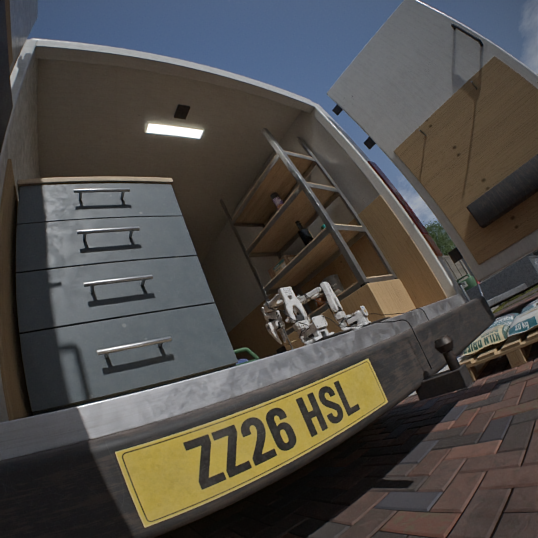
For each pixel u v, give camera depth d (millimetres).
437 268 1363
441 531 473
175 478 343
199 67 1299
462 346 861
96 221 753
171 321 722
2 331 454
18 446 321
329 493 978
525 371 1158
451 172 1181
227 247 3079
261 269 2711
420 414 1481
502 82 845
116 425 402
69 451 305
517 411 827
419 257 1430
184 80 1385
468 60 927
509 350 1346
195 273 822
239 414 427
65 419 371
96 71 1132
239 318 3203
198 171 2166
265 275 2685
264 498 1175
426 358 671
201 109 1627
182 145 1863
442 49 1001
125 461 327
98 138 1538
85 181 791
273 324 1178
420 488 712
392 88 1297
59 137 1403
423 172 1300
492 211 1009
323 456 1523
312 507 906
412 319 900
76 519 265
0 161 533
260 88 1518
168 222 866
